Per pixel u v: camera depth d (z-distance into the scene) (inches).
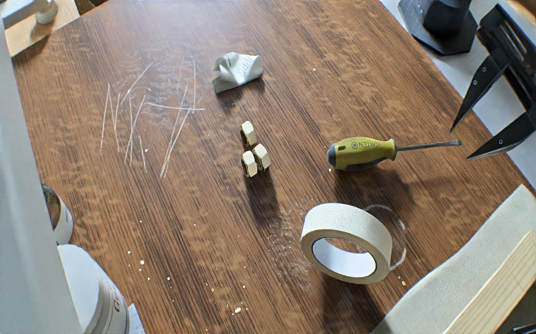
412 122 24.02
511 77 16.70
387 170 22.53
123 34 26.69
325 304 19.25
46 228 3.39
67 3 42.61
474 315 18.27
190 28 26.97
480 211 21.51
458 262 20.14
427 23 35.61
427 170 22.59
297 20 27.49
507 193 22.04
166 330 18.54
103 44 26.29
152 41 26.42
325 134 23.47
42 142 22.86
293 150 22.95
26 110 23.86
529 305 19.16
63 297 3.08
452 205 21.65
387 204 21.61
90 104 24.10
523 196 21.88
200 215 21.12
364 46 26.62
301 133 23.46
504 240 20.74
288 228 20.92
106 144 22.87
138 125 23.48
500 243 20.66
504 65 15.93
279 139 23.25
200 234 20.66
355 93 24.84
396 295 19.46
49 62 25.59
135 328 18.47
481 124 24.13
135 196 21.49
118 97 24.35
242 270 19.90
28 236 2.80
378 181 22.21
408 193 21.92
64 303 3.04
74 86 24.71
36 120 23.54
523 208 21.57
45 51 26.03
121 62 25.59
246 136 22.14
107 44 26.29
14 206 2.84
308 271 19.95
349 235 16.32
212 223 20.94
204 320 18.80
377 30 27.33
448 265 20.04
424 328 18.72
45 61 25.63
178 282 19.55
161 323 18.67
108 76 25.08
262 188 21.88
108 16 27.47
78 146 22.78
